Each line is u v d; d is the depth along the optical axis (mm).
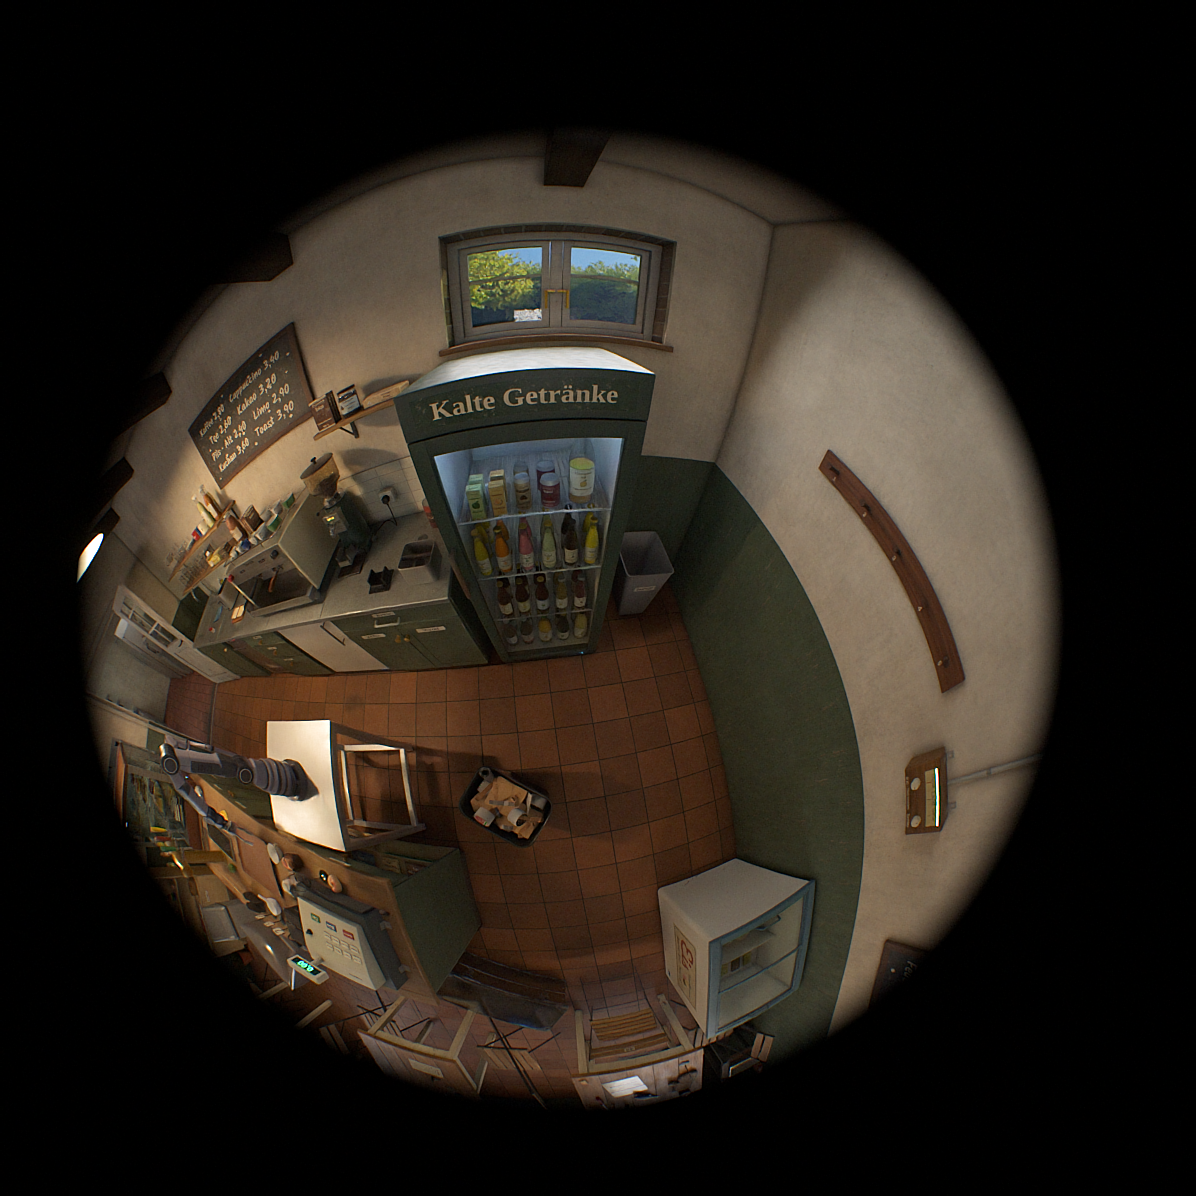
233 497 667
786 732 1003
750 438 987
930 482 190
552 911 1052
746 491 1146
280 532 758
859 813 434
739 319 542
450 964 424
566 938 922
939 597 247
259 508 868
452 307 556
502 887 1133
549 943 891
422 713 1693
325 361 454
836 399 420
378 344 524
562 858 1268
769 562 1093
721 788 1469
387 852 1042
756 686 1263
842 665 698
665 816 1401
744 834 1180
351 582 1130
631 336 806
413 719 1666
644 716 1739
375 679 1784
